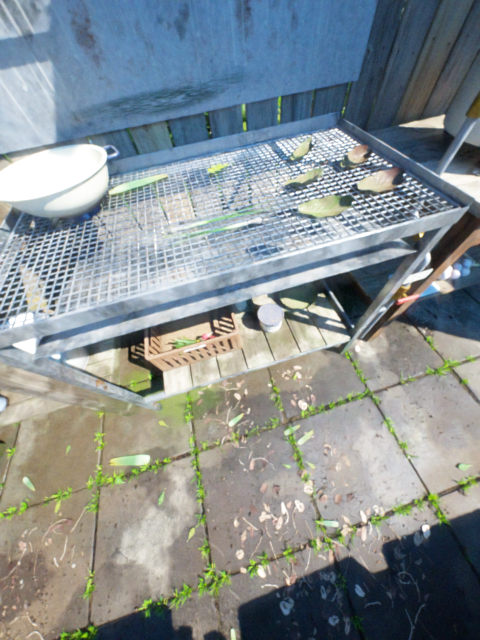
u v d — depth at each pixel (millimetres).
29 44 490
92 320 419
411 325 1242
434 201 523
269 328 1004
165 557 820
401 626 691
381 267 1181
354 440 968
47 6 460
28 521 913
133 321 524
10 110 559
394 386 1079
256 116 718
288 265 448
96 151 550
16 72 516
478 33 702
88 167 591
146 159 686
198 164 737
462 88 593
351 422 1007
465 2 637
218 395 1124
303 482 905
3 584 818
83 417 1122
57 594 792
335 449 957
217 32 550
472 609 698
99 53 526
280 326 1068
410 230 466
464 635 673
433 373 1094
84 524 892
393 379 1094
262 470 939
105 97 586
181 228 496
